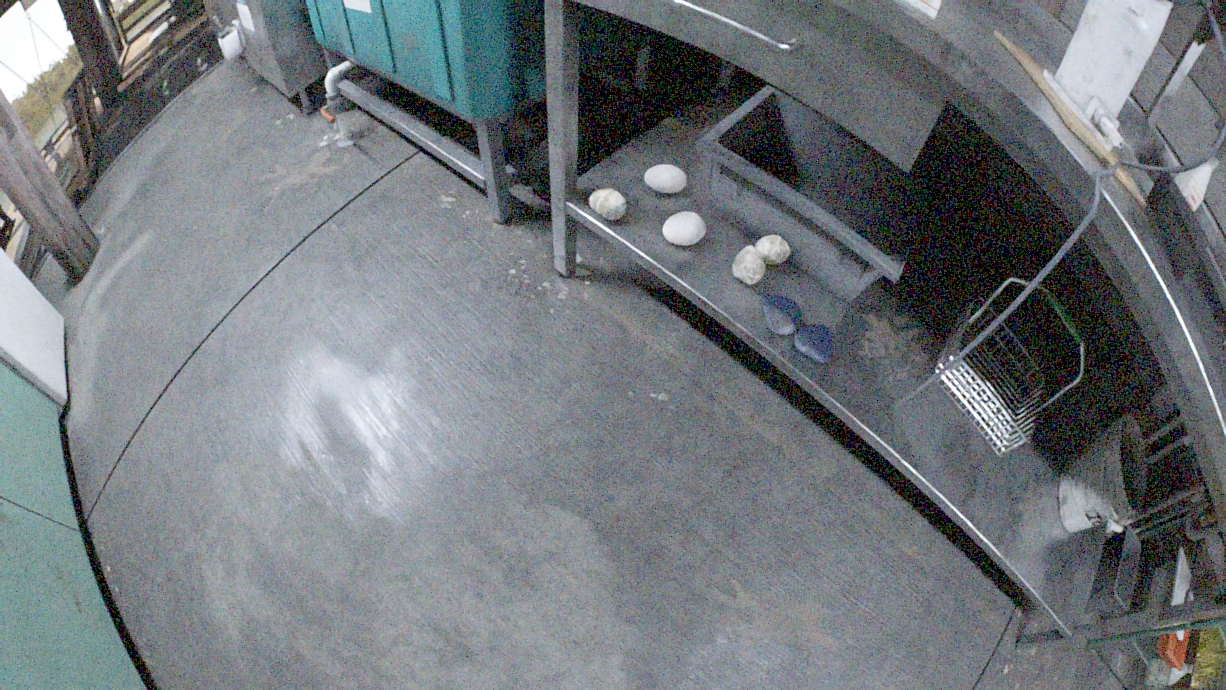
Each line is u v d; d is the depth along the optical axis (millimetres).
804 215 731
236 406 954
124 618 577
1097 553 530
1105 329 685
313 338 1049
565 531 884
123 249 1201
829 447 969
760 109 869
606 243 1192
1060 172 218
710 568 854
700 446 969
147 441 870
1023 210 799
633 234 890
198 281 1122
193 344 1023
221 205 1271
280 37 1102
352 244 1179
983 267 1017
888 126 371
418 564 835
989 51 256
